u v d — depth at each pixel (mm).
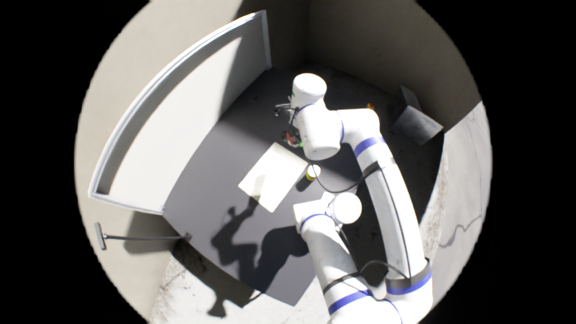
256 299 1307
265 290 762
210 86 978
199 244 879
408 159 1901
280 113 1257
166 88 648
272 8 1129
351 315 186
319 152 384
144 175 731
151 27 382
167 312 1045
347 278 293
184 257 1486
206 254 854
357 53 2118
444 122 1910
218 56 871
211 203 993
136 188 683
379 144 339
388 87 2339
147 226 1004
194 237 897
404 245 205
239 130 1208
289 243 887
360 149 371
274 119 1235
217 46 802
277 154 1116
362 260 1441
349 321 171
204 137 1199
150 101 587
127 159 567
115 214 620
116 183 513
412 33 1117
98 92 296
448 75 1165
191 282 1350
